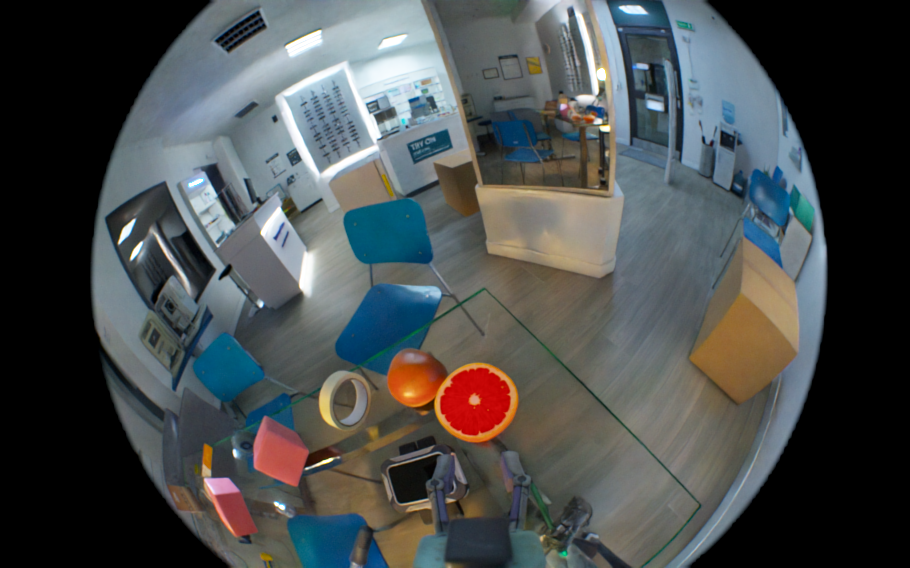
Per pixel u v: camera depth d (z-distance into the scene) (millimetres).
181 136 1130
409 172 2813
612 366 889
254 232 1539
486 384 286
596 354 963
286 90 2265
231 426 713
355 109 3091
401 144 2559
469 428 248
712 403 487
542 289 1353
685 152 1972
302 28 1270
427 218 2434
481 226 2031
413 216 761
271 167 4259
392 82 4523
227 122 2356
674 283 1039
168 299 674
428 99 3921
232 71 1049
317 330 1629
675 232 1311
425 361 330
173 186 1162
